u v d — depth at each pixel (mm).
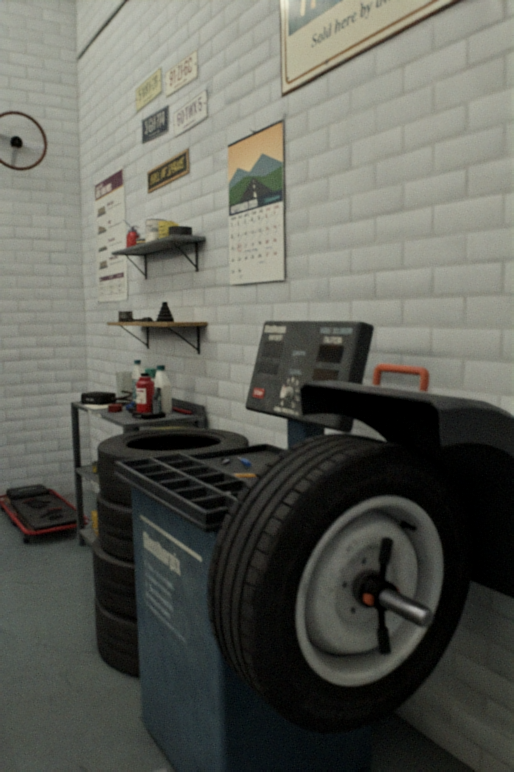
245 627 1164
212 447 2336
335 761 1701
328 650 1326
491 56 1562
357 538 1293
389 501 1315
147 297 3604
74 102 4467
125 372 4000
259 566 1157
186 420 2971
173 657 1709
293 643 1211
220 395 2933
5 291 4344
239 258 2671
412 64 1787
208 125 2846
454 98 1672
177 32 3050
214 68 2763
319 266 2231
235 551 1228
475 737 1765
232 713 1499
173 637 1696
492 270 1616
